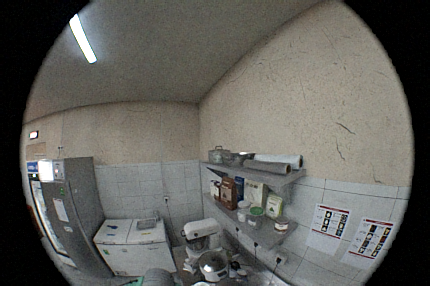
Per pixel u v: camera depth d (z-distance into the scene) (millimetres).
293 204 572
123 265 831
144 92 1394
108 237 865
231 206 809
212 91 1514
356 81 205
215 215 1618
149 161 1719
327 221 362
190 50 781
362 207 210
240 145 1044
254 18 433
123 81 985
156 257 1086
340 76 270
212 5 344
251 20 455
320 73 360
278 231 484
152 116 1723
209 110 1633
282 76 578
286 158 529
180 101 1928
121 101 1453
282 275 511
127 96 1368
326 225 361
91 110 1184
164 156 1831
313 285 261
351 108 267
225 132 1268
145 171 1683
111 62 614
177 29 521
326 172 409
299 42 391
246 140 966
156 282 166
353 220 235
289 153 613
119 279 691
